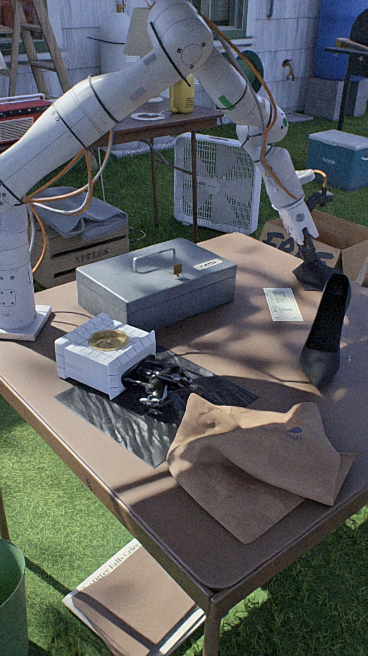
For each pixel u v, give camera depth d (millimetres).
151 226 3692
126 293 1239
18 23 3939
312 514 869
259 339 1270
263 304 1400
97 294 1292
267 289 1463
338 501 891
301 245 1435
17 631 1301
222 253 1640
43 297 1405
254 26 5831
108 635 1422
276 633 1465
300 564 1634
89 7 4725
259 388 1123
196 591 779
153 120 2840
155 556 844
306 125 6078
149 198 4130
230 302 1405
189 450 927
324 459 901
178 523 850
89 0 4704
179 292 1288
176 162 3595
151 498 888
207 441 918
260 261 1602
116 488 903
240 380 1144
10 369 1157
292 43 6224
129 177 4500
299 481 879
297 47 6289
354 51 4033
